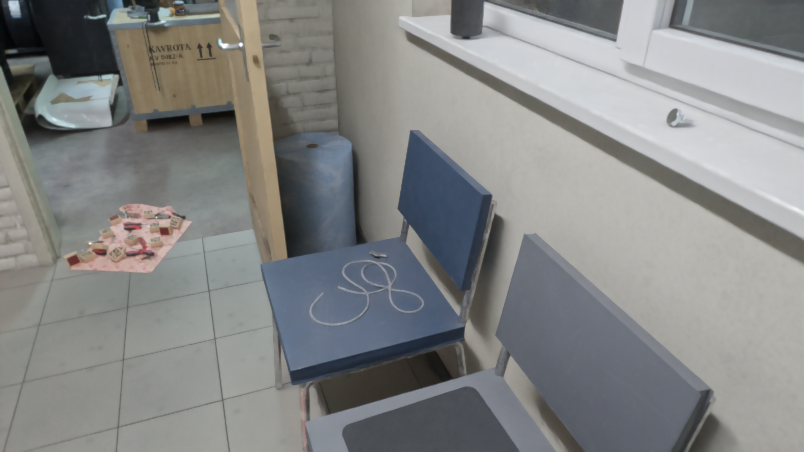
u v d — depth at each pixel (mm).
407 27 1494
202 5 3846
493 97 1187
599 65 1043
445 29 1384
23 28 5373
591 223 949
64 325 2053
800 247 610
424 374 1844
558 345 942
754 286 673
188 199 2924
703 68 806
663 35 863
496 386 1153
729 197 650
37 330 2031
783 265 633
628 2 947
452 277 1306
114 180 3122
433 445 1023
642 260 848
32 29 5414
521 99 1086
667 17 886
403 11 1580
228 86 3832
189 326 2050
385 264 1534
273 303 1390
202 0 3919
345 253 1588
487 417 1079
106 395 1762
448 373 1752
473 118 1292
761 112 757
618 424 822
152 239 2505
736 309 704
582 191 957
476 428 1056
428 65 1482
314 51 2374
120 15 3664
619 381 816
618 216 882
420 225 1456
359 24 1996
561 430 1166
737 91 761
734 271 696
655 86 925
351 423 1066
